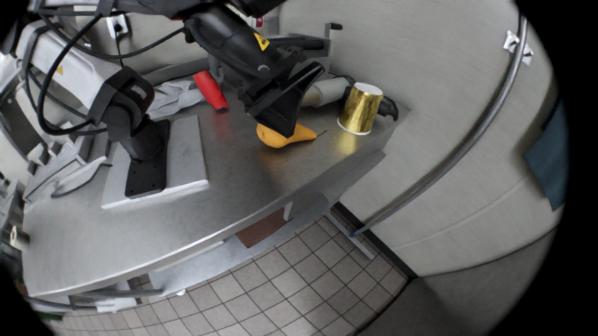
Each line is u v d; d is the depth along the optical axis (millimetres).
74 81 103
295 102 200
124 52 403
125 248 152
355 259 836
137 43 412
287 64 160
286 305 657
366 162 395
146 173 219
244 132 316
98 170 224
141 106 170
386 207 706
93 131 147
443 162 394
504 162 189
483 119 228
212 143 295
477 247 277
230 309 629
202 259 678
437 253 475
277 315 611
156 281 554
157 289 504
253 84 172
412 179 531
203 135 311
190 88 410
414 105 413
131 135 184
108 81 126
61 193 184
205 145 292
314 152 279
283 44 334
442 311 205
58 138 223
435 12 183
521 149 125
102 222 171
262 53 157
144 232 174
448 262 413
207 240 182
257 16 134
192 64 575
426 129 412
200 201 214
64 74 88
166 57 528
